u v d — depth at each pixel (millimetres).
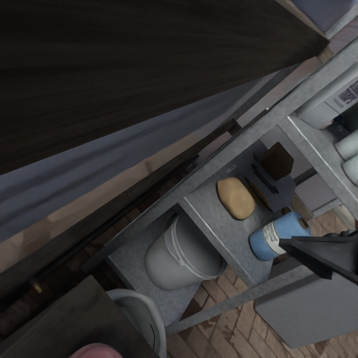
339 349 2343
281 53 487
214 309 1078
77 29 87
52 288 1197
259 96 1958
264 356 1766
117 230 1565
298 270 894
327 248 363
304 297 1742
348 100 834
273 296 1859
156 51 138
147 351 343
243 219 1099
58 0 73
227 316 1744
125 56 121
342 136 1187
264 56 385
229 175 1265
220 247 984
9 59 78
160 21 117
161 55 146
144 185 1095
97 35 96
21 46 77
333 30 1683
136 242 1351
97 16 88
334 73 693
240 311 1844
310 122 869
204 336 1563
